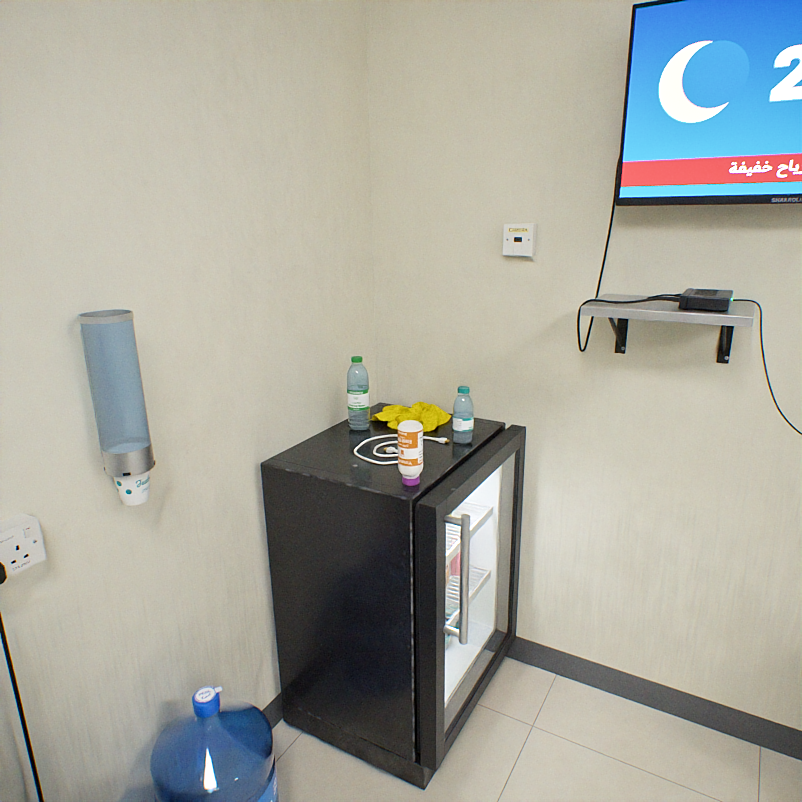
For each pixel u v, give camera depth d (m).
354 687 1.676
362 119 1.858
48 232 1.098
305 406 1.812
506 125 1.689
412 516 1.423
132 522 1.340
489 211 1.777
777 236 1.450
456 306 1.910
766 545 1.647
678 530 1.754
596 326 1.714
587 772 1.731
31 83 1.039
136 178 1.233
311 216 1.716
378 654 1.595
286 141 1.589
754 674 1.756
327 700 1.749
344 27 1.726
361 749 1.732
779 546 1.631
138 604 1.385
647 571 1.833
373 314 2.062
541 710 1.946
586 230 1.659
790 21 1.253
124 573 1.340
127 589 1.353
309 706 1.797
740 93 1.326
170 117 1.281
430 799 1.659
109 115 1.166
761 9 1.271
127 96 1.192
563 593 1.995
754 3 1.274
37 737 1.216
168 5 1.241
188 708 1.567
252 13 1.432
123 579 1.340
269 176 1.553
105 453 1.198
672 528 1.761
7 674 1.145
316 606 1.664
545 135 1.646
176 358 1.381
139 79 1.209
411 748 1.629
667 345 1.635
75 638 1.258
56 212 1.105
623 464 1.782
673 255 1.570
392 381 2.105
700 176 1.404
